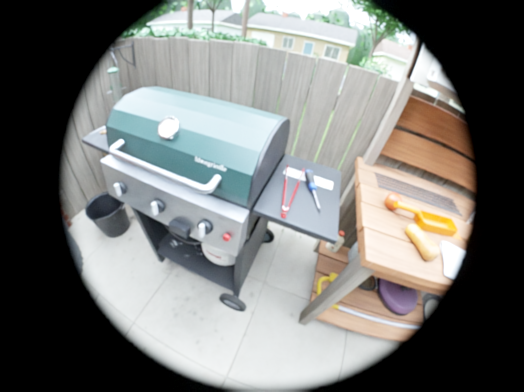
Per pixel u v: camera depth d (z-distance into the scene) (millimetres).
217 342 895
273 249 1406
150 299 997
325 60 783
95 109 1173
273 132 532
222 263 994
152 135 553
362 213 621
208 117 560
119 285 1006
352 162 1017
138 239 1276
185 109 579
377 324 890
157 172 506
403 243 539
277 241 1467
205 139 524
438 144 797
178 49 965
